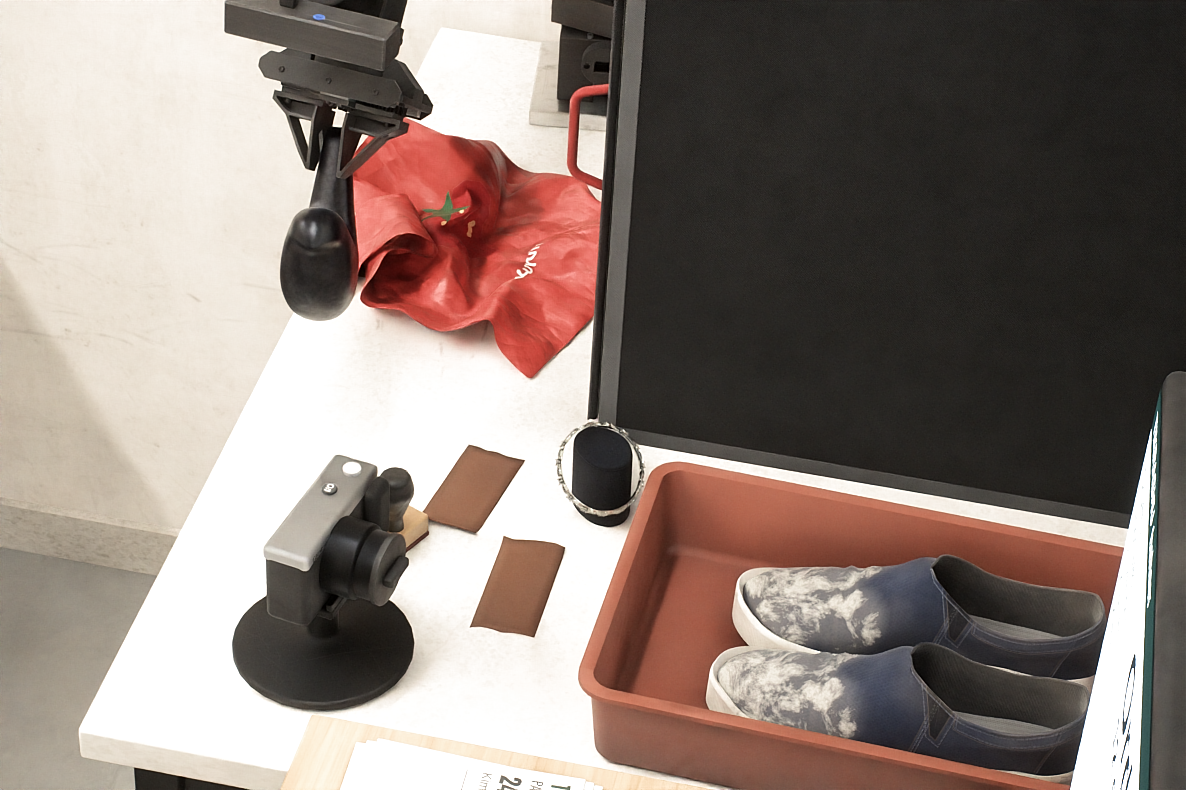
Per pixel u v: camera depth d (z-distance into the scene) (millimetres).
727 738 1789
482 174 2316
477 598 1965
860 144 1918
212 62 2731
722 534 1998
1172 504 1270
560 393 2167
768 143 1933
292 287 1964
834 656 1843
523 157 2445
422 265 2275
